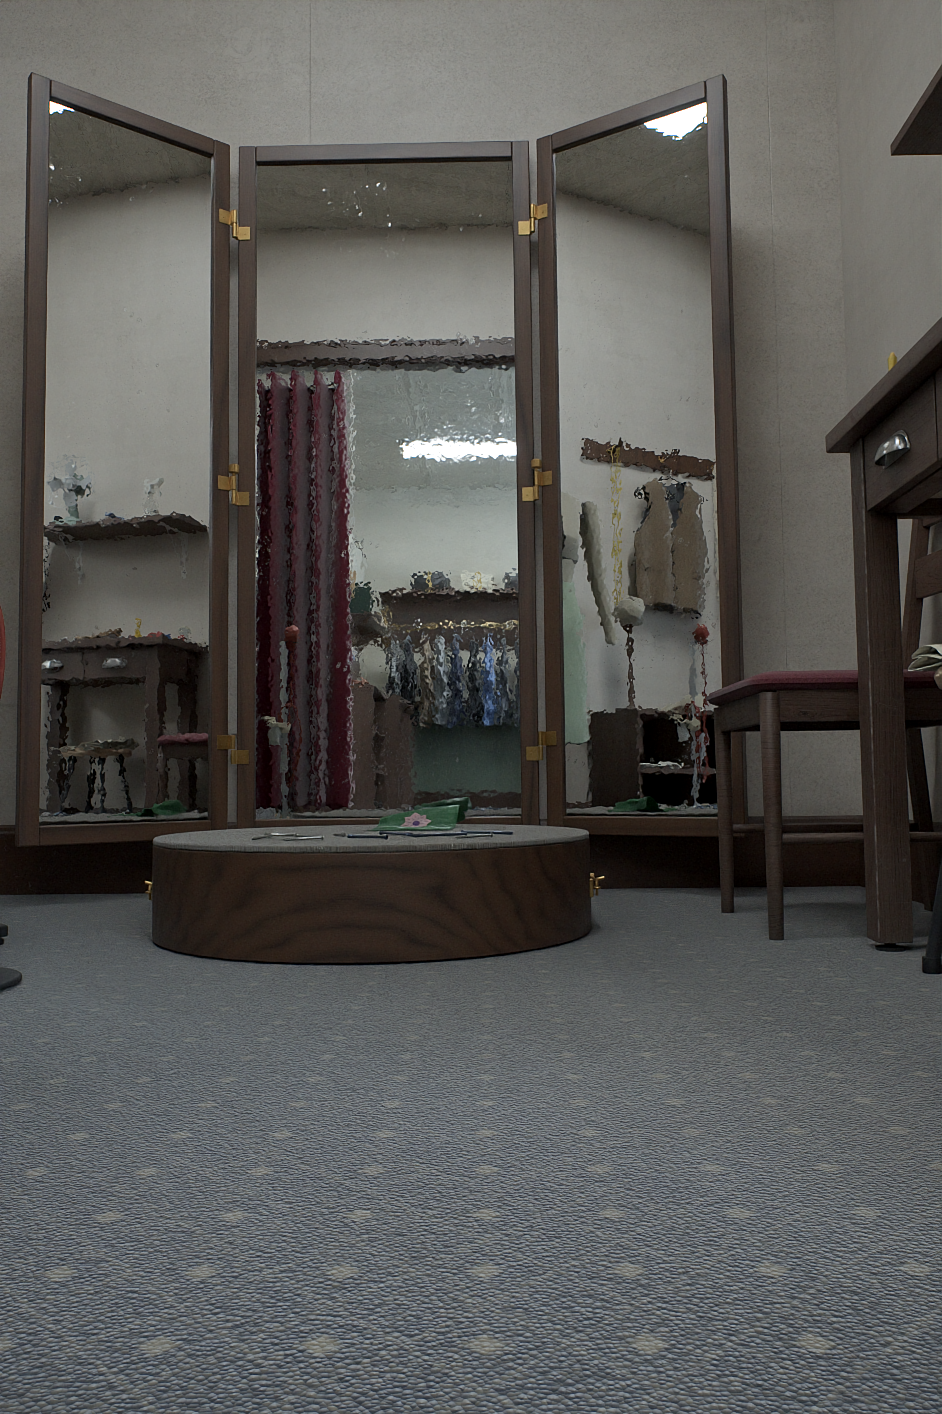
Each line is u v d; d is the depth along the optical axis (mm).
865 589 1741
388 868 1646
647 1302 572
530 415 2792
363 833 2016
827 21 2907
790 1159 784
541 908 1765
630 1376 502
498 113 2904
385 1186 741
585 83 2906
